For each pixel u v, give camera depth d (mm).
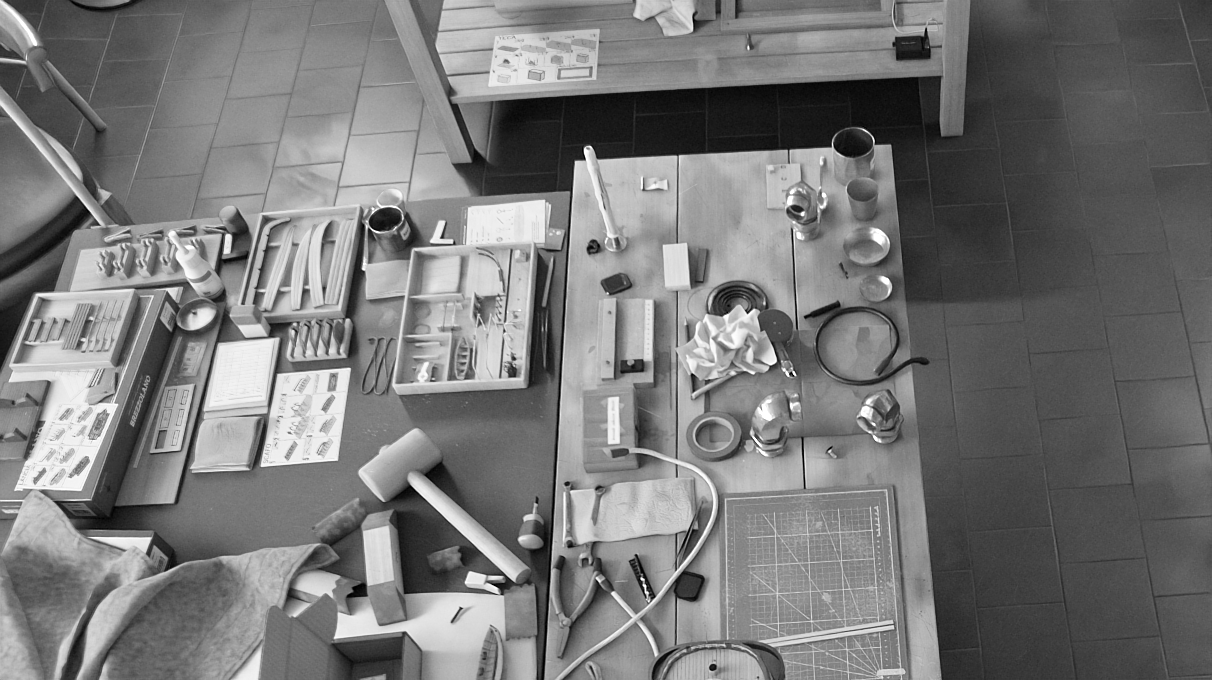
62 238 2469
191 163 3112
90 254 1950
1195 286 2923
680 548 1684
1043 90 3220
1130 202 3043
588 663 1590
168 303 1861
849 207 1976
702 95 3209
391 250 1954
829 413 1795
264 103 3210
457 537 1721
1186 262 2956
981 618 2525
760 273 1914
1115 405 2768
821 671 1605
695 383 1819
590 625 1638
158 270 1933
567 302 1886
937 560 2587
